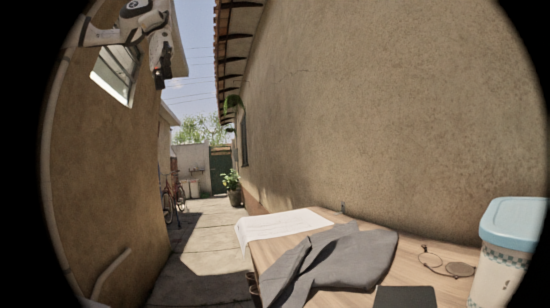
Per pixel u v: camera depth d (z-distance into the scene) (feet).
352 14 1.219
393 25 0.867
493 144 0.425
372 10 0.989
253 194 7.812
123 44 0.834
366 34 1.145
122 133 2.609
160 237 4.147
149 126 4.226
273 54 3.721
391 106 1.085
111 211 1.933
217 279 3.609
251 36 6.422
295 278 0.640
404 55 0.875
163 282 2.878
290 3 2.539
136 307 1.461
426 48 0.698
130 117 2.945
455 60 0.541
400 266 0.605
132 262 2.138
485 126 0.462
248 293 3.143
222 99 13.493
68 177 0.846
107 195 1.892
